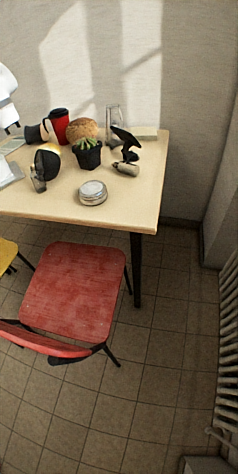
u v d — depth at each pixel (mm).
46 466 477
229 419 477
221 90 690
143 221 466
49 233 1476
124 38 599
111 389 770
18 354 875
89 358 878
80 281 691
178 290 1112
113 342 934
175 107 817
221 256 1076
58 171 612
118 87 795
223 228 904
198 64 628
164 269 1215
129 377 809
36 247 1388
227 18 429
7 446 516
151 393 748
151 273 1202
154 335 947
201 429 597
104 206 510
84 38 614
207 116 809
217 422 480
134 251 615
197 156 994
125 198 527
